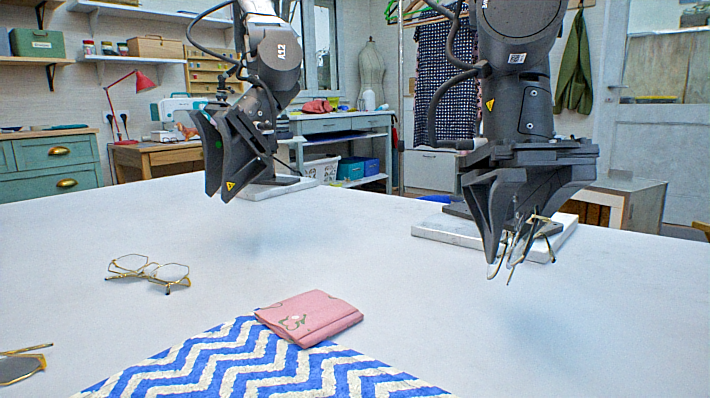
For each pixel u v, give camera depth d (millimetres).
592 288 459
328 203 884
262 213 817
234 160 539
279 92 572
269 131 971
